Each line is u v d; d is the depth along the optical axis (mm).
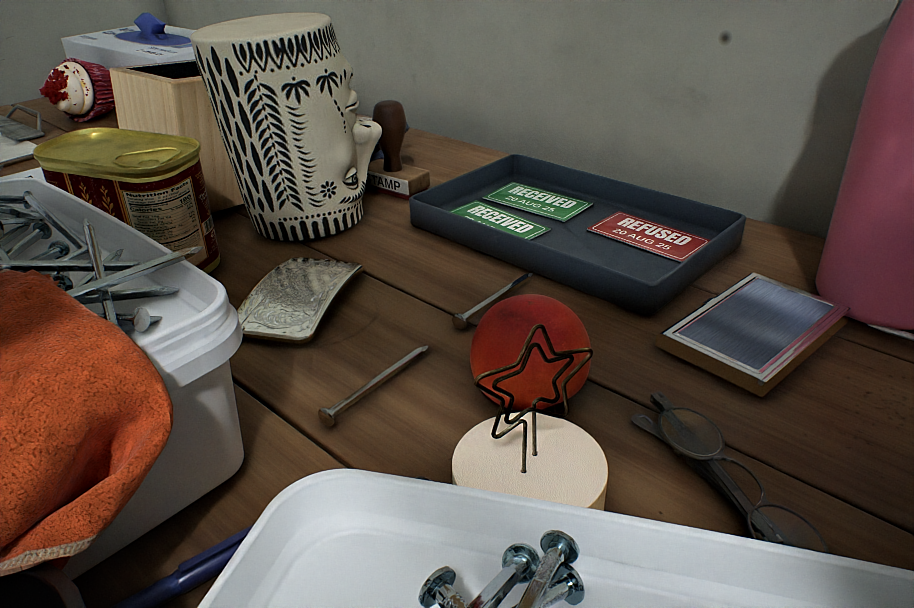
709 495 281
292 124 450
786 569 156
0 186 375
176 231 422
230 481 297
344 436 319
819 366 352
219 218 536
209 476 286
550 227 495
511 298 324
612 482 289
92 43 816
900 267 354
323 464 304
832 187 489
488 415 328
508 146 682
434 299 422
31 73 942
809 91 474
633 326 389
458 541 178
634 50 551
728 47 500
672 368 355
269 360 372
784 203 517
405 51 728
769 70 486
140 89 495
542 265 435
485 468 266
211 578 253
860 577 151
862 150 352
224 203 536
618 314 401
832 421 317
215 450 282
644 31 539
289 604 166
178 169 411
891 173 339
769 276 432
